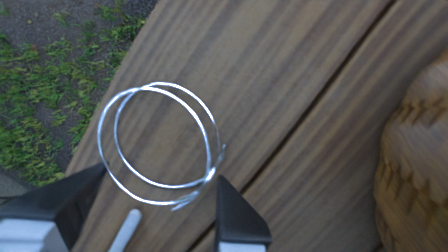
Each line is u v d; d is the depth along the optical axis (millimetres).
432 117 97
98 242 183
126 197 170
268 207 162
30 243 88
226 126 151
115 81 150
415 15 127
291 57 138
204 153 157
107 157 164
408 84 136
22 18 885
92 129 160
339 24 131
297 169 154
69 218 104
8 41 912
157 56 145
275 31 136
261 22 135
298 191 158
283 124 148
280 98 145
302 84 142
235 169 158
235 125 151
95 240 183
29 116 961
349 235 163
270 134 150
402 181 104
